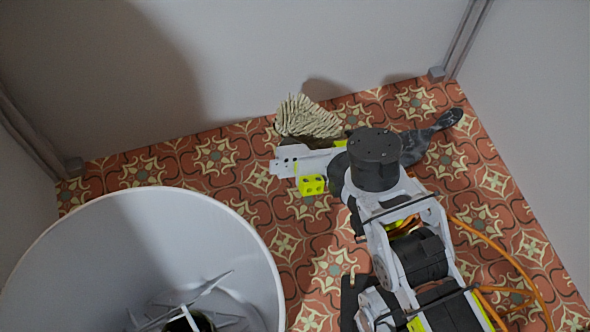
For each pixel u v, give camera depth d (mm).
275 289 534
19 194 766
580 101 764
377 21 889
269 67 905
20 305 533
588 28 712
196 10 737
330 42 898
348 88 1047
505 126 966
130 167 975
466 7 932
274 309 599
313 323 852
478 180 984
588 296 867
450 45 1022
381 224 538
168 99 893
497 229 939
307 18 826
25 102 789
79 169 943
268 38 838
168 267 776
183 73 846
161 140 996
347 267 898
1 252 651
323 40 887
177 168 977
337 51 927
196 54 817
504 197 969
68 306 633
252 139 1011
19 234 724
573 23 736
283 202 951
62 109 829
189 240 690
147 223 633
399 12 887
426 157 1004
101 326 738
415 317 517
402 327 678
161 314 849
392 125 1036
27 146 835
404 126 1036
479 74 1003
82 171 952
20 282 526
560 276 902
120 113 885
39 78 755
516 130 936
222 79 892
